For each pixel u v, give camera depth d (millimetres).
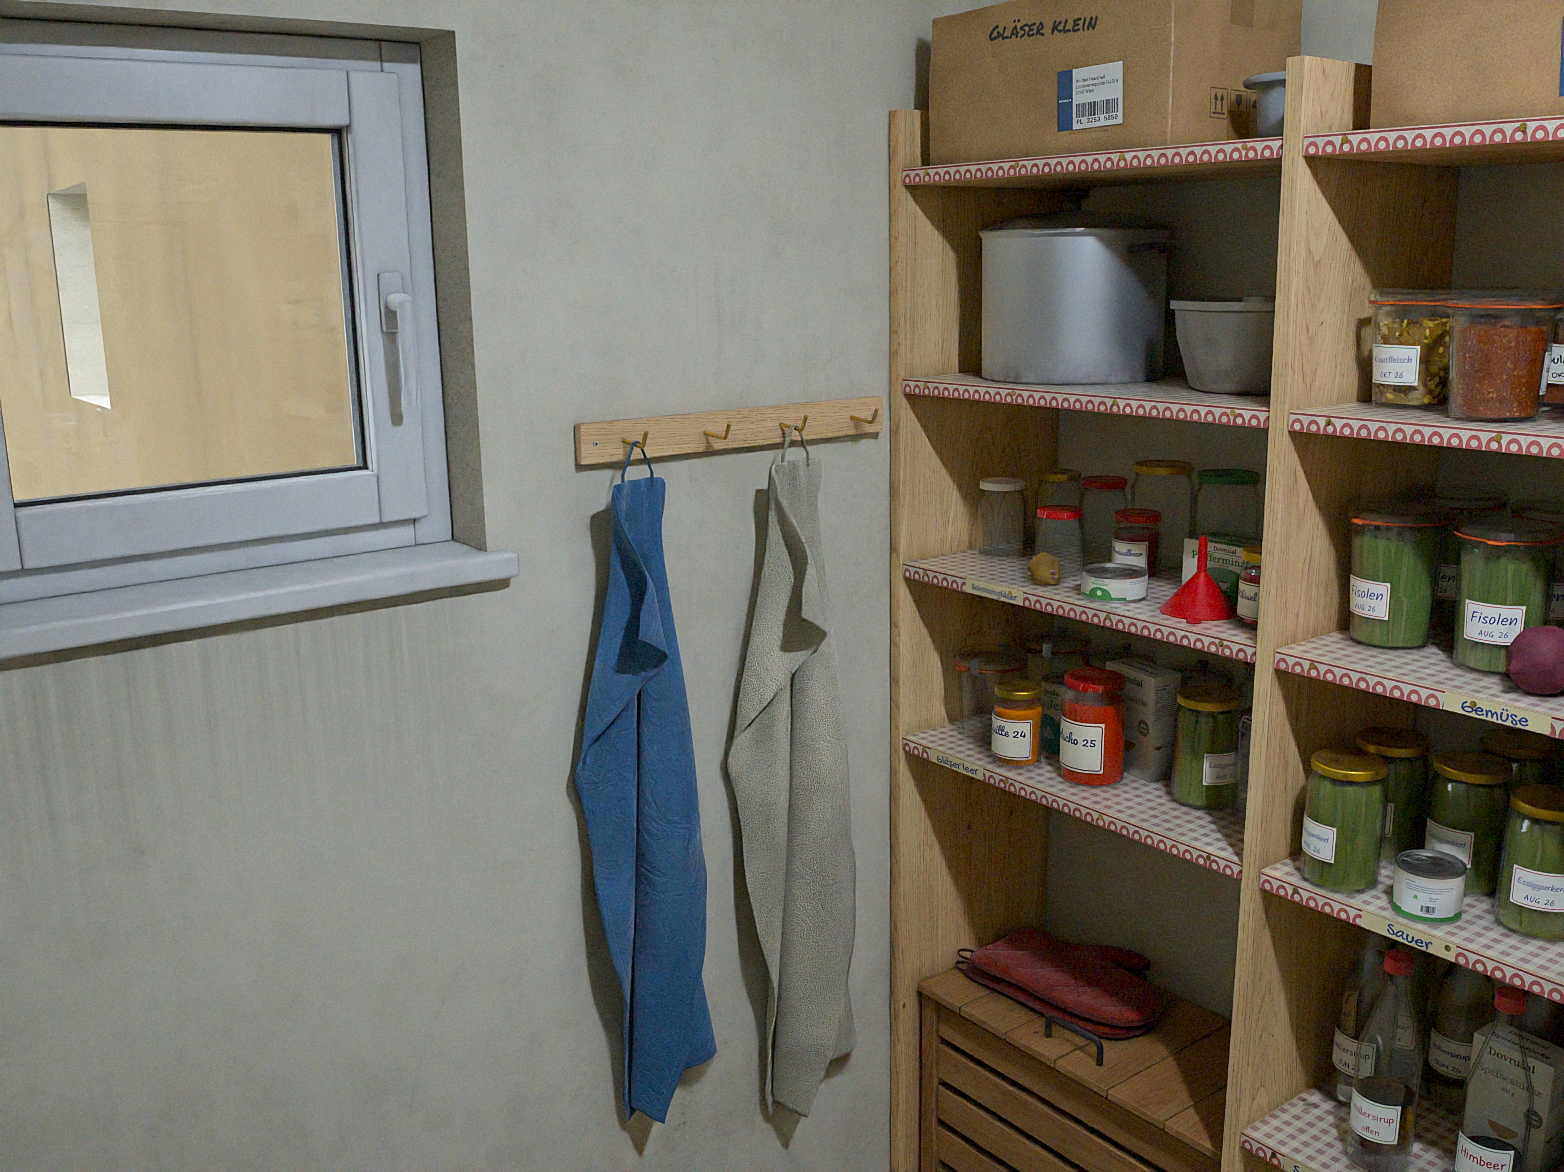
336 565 1652
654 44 1731
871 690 2133
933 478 2100
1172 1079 1961
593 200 1718
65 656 1443
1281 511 1558
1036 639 2299
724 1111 2100
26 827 1446
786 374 1938
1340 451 1610
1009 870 2357
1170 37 1618
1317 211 1507
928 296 2034
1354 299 1576
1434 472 1746
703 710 1950
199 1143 1616
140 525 1535
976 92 1857
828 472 2012
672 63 1750
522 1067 1869
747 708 1933
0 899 1442
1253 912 1668
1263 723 1617
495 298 1663
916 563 2078
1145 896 2251
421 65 1662
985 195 2068
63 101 1417
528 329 1695
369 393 1673
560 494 1760
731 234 1846
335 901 1669
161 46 1483
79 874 1487
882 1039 2279
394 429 1691
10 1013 1466
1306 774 1683
